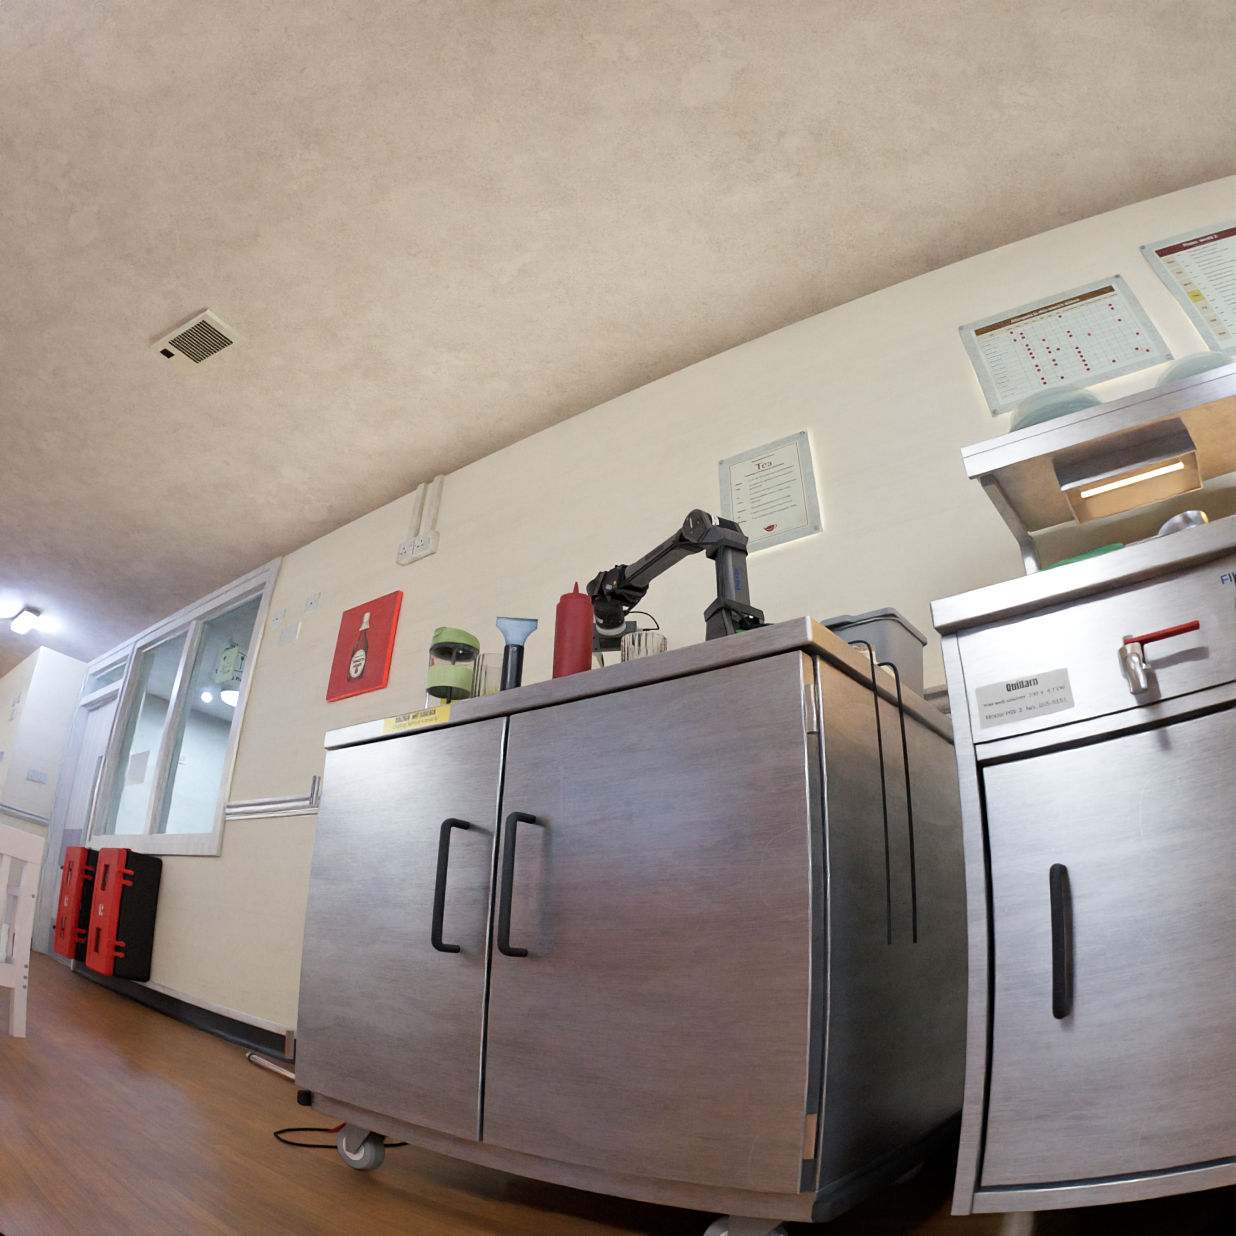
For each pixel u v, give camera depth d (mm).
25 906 1621
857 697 1009
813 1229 776
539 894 987
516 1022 908
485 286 2196
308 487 3148
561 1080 827
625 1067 791
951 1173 964
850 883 844
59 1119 880
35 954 3792
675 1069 756
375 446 2902
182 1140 985
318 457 2964
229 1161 930
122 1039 1853
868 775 966
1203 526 684
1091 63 1298
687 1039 769
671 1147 702
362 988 1094
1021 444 1257
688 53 1472
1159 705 669
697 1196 677
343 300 2235
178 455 2941
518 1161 827
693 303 2237
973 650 823
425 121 1663
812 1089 669
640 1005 825
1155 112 1376
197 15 1278
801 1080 671
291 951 2398
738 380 2319
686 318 2295
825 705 924
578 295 2225
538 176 1834
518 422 2769
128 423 2744
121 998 2859
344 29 1386
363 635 2882
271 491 3176
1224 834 570
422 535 2907
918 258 2002
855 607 1760
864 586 1769
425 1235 741
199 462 2987
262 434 2831
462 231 2005
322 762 2738
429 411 2720
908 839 1016
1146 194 1633
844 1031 742
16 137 1502
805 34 1390
